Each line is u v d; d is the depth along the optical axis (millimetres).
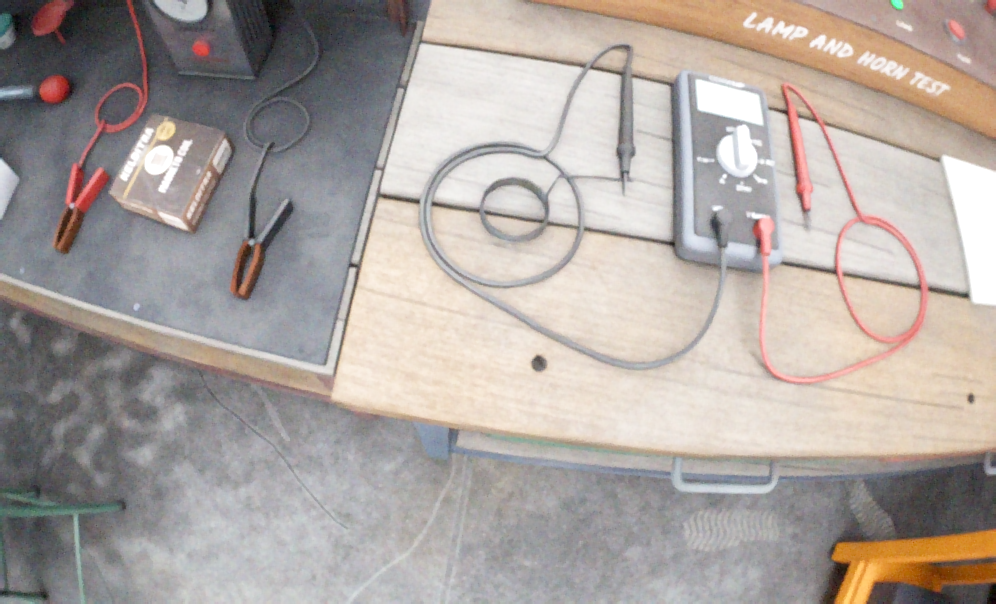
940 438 319
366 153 722
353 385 349
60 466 1038
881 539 964
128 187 650
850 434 328
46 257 657
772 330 363
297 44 800
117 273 651
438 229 393
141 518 1009
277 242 671
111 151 726
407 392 348
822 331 361
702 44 470
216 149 675
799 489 1041
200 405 1124
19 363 1134
